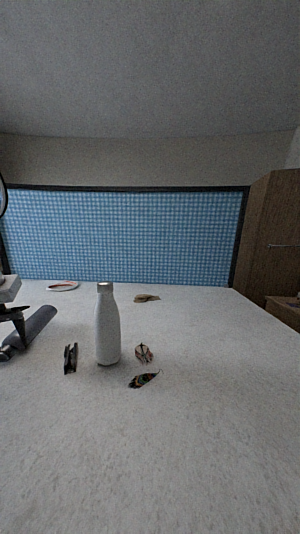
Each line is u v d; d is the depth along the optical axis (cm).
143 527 22.0
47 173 215.5
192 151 197.6
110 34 113.5
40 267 136.6
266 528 22.7
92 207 120.2
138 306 85.7
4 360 45.8
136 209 118.3
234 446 28.8
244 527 22.5
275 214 128.8
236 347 53.8
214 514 23.0
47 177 216.7
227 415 33.1
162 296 102.5
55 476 25.5
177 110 158.9
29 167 215.2
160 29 110.5
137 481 24.8
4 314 37.6
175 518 22.5
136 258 128.3
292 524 23.2
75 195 118.9
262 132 188.8
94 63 127.2
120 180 211.3
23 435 30.0
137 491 24.1
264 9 106.2
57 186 115.5
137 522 22.2
